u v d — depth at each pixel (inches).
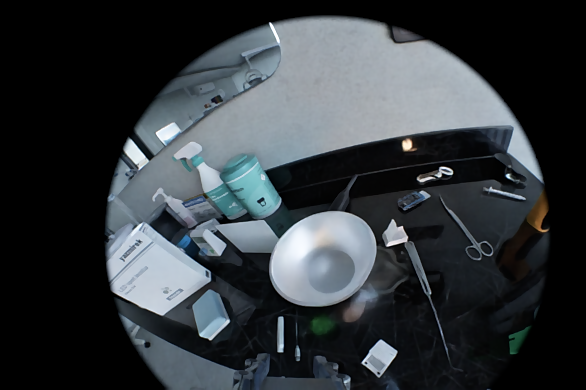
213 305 11.84
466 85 10.86
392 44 9.72
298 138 17.13
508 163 12.02
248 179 15.77
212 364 42.72
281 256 11.81
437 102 12.66
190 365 43.83
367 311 9.73
